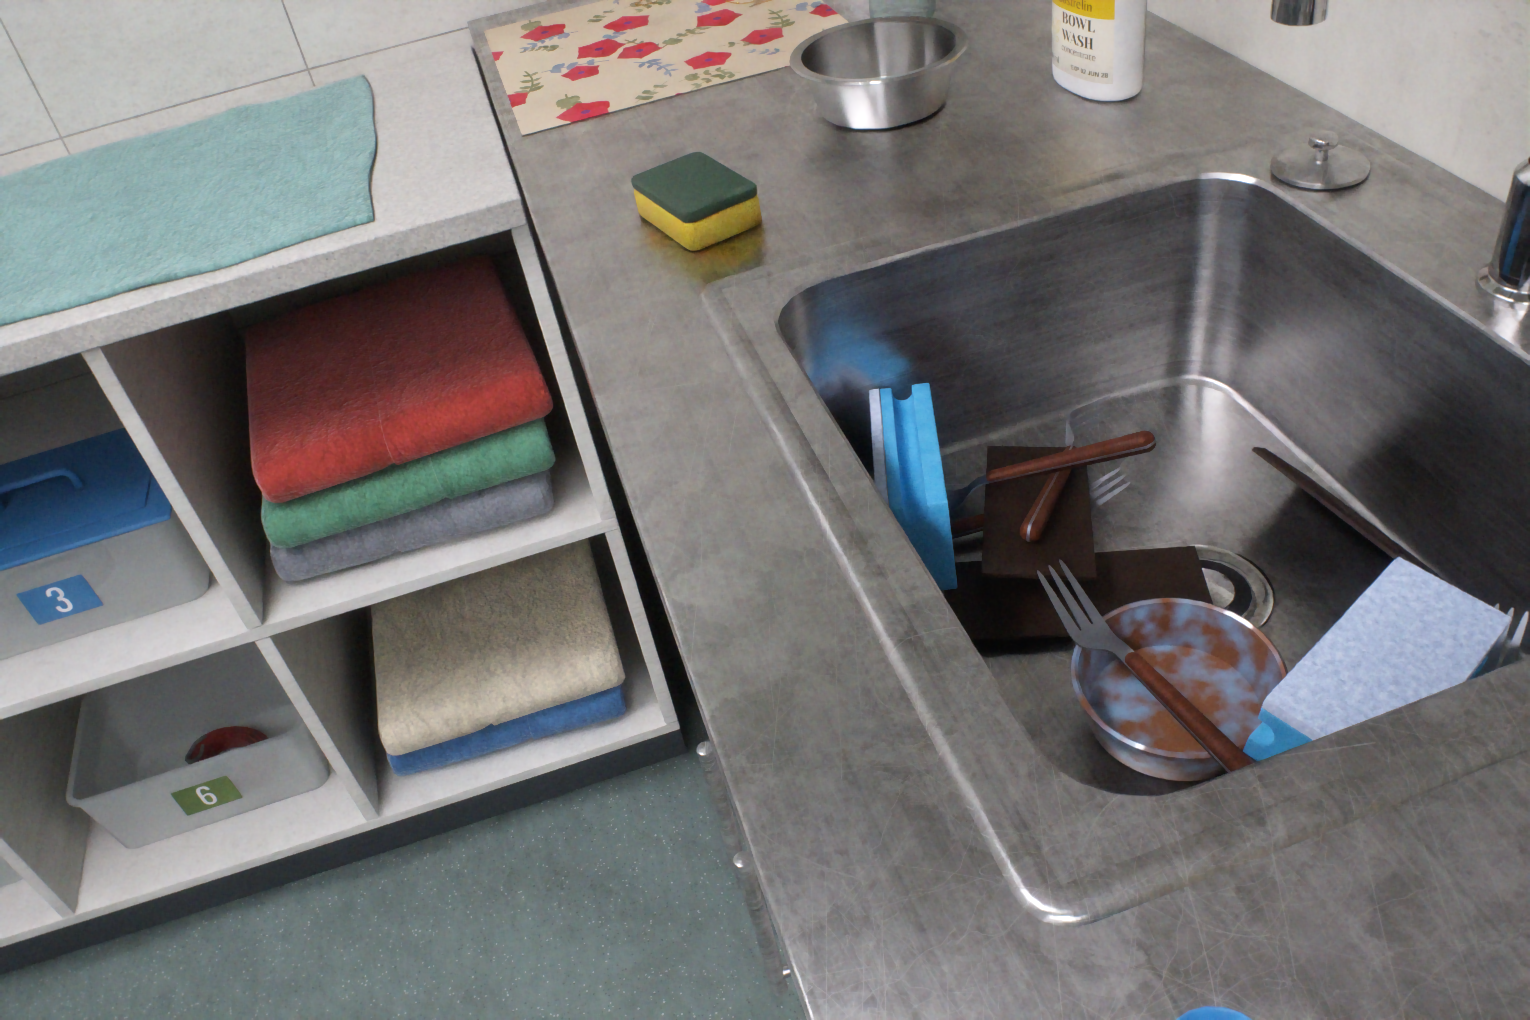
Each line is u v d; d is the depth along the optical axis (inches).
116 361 43.01
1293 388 34.24
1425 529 30.27
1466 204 30.71
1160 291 36.04
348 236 42.29
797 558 24.46
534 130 43.91
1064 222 33.79
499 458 50.81
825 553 24.45
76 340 40.94
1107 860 18.18
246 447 56.90
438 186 44.41
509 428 51.30
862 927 18.06
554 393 61.35
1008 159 36.61
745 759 20.80
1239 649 28.51
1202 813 18.53
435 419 49.24
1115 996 16.65
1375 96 34.39
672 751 66.03
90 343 41.16
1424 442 29.55
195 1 52.18
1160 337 37.01
